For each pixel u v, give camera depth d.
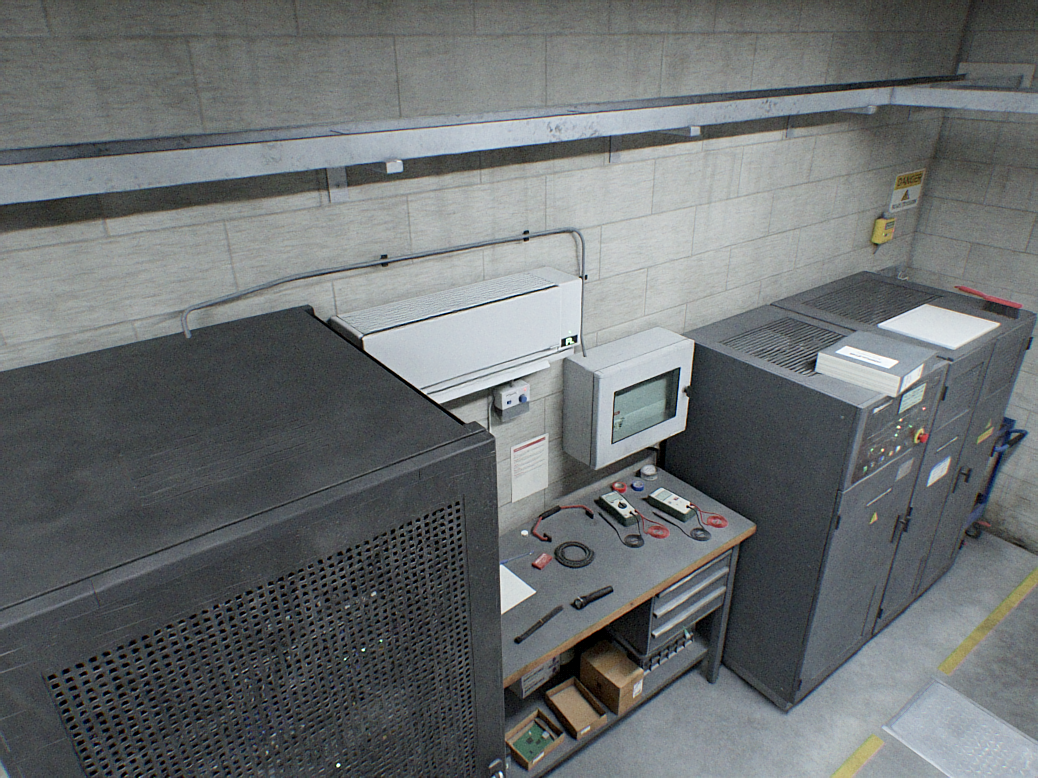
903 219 3.785
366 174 1.875
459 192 2.066
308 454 1.197
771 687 2.982
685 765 2.780
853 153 3.263
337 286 1.938
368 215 1.919
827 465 2.453
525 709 2.809
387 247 1.988
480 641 1.424
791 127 2.898
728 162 2.749
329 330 1.706
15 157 1.368
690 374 2.763
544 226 2.305
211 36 1.548
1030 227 3.475
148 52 1.489
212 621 1.031
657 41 2.318
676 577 2.504
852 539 2.646
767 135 2.836
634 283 2.668
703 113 2.111
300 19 1.644
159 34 1.489
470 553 1.314
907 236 3.883
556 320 2.212
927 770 2.752
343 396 1.390
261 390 1.418
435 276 2.119
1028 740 2.861
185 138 1.533
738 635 3.057
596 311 2.596
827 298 3.248
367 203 1.905
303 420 1.304
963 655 3.258
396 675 1.311
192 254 1.683
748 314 3.060
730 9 2.466
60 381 1.464
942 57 3.439
